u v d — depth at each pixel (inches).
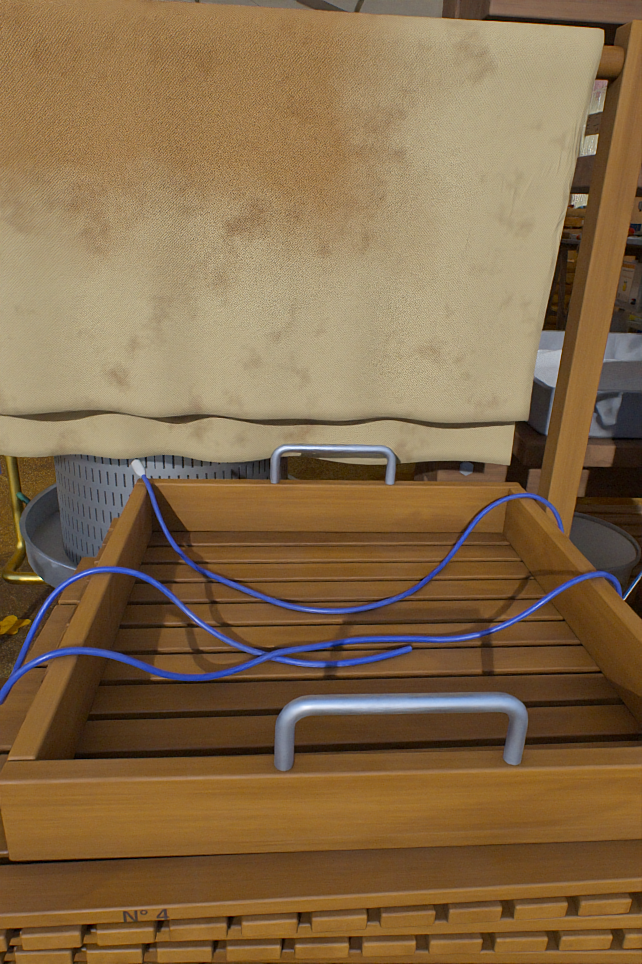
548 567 22.35
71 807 12.32
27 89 22.08
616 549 60.78
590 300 25.88
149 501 24.81
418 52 22.16
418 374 26.37
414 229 24.49
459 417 26.78
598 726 16.80
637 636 17.05
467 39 22.08
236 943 12.68
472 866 13.05
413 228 24.47
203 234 24.16
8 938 11.99
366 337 25.65
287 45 21.84
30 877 12.46
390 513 26.08
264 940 12.76
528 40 22.17
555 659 19.28
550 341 57.13
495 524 26.59
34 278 24.17
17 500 48.07
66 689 14.46
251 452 28.79
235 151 23.08
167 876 12.60
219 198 23.69
